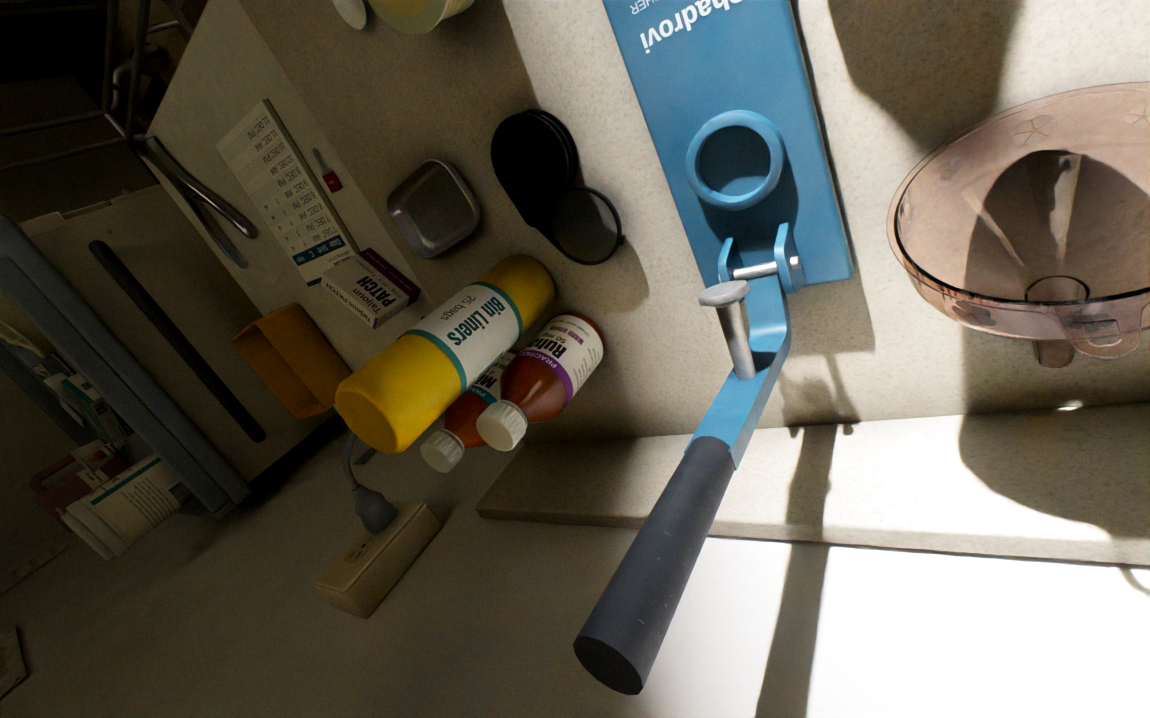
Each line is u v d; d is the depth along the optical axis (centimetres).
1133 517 23.8
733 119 28.6
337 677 44.8
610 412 50.4
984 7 23.3
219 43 57.2
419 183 45.9
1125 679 20.9
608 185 37.2
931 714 23.0
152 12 188.3
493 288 39.8
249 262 81.0
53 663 80.9
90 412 87.3
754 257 33.2
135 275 89.6
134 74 167.8
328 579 52.0
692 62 28.8
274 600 62.7
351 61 42.6
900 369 34.1
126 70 192.1
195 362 86.6
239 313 100.8
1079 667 21.9
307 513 82.6
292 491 96.3
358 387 31.0
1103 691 20.9
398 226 48.6
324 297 75.6
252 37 54.2
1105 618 22.9
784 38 26.2
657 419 47.8
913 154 27.5
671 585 16.9
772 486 36.3
